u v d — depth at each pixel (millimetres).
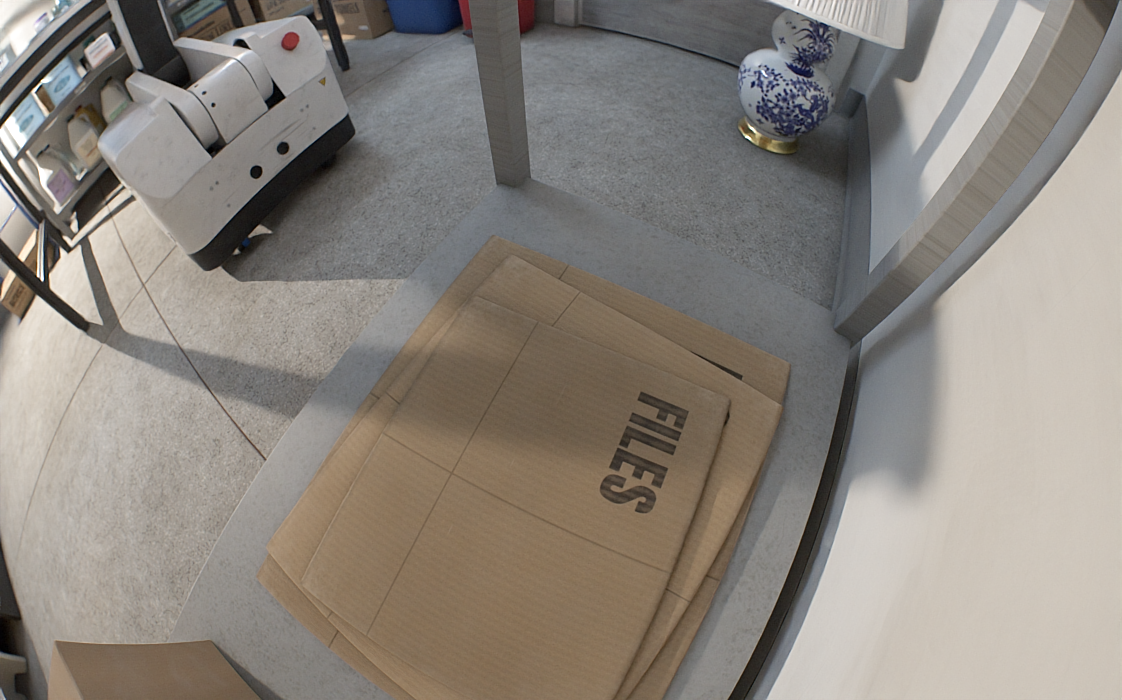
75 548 350
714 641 295
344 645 276
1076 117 124
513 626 288
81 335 611
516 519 332
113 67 818
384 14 1289
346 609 282
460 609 293
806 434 391
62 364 562
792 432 393
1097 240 114
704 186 810
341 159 868
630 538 327
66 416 493
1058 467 119
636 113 949
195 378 574
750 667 332
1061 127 147
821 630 275
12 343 579
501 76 408
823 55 644
